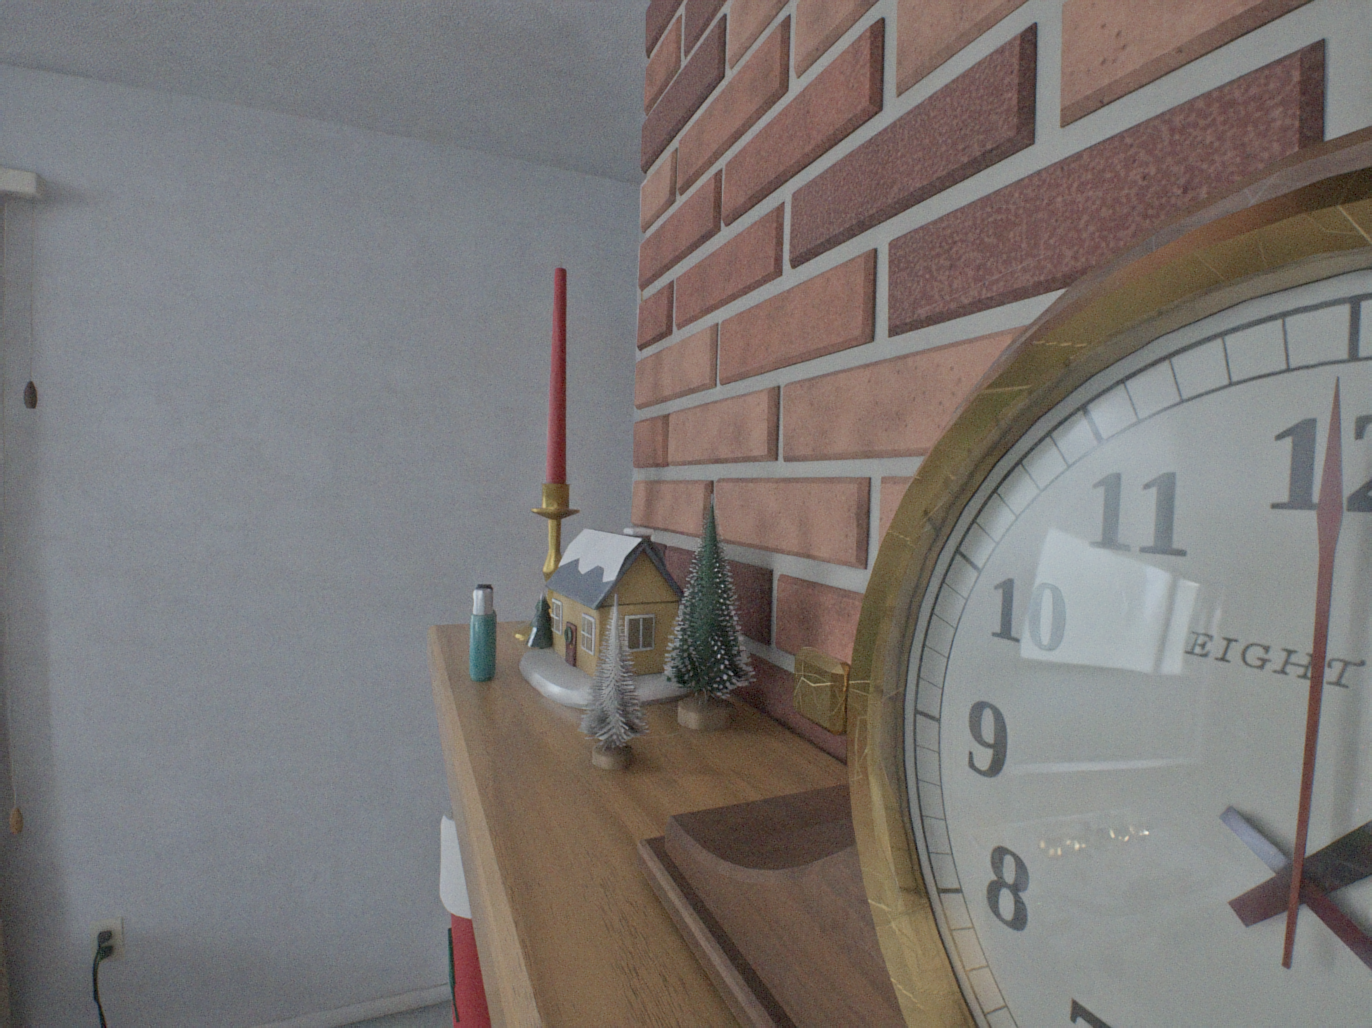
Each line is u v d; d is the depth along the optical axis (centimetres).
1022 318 29.6
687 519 61.9
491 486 191.8
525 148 183.0
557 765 38.1
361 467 178.1
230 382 165.0
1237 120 21.1
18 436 148.5
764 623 49.5
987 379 10.9
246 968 172.6
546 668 53.5
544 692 50.4
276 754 173.3
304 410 171.9
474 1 125.6
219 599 166.5
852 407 39.8
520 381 193.4
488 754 39.3
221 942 170.0
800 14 45.2
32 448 149.7
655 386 70.3
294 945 177.0
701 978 21.6
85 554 154.9
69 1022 157.1
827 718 14.2
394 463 181.3
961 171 32.3
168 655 162.7
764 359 49.5
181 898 166.0
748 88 52.1
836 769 38.6
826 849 22.2
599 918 24.5
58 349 150.6
